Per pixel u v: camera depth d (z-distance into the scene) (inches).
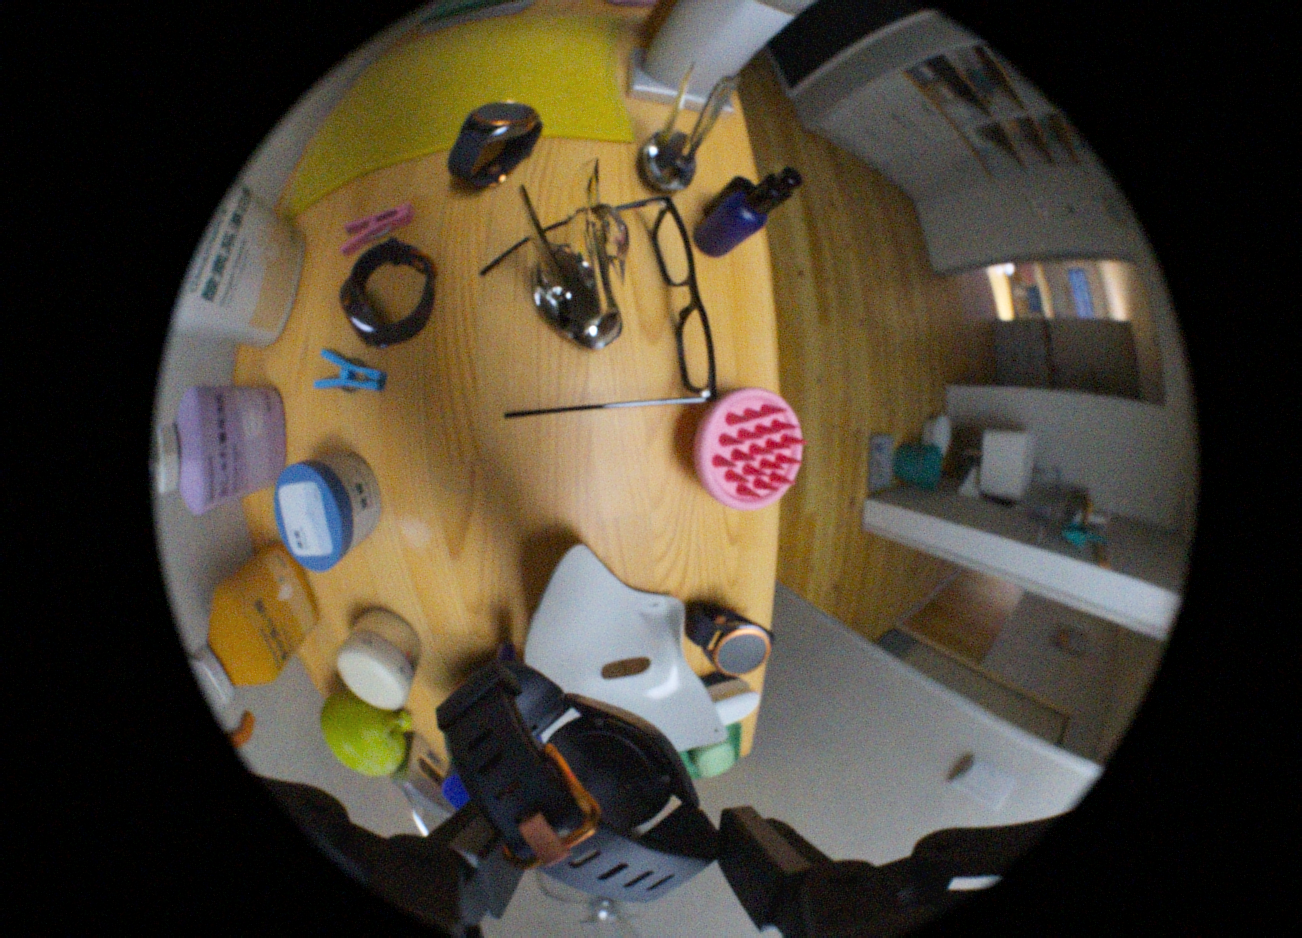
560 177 6.87
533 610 8.56
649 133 7.43
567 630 7.45
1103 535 19.83
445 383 6.90
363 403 5.96
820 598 63.15
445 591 7.48
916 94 20.53
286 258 2.85
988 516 43.96
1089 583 16.39
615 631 8.58
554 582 6.87
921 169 46.48
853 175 53.02
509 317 7.27
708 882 5.84
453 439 7.19
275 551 4.21
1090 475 32.64
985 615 69.26
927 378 70.08
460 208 5.99
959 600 82.38
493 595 8.06
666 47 4.47
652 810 2.29
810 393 53.61
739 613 11.42
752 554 11.18
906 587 80.85
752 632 8.63
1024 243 36.31
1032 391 48.64
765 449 7.99
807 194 48.41
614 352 8.47
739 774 13.01
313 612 5.09
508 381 7.55
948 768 8.35
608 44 5.25
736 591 11.18
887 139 40.29
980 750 8.13
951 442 72.86
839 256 53.03
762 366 10.24
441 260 6.18
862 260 55.79
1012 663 44.96
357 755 3.50
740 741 12.25
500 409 7.58
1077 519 28.46
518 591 8.33
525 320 7.45
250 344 2.84
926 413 71.31
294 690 3.65
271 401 3.91
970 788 5.84
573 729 2.97
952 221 55.79
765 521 11.17
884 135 39.23
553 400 8.07
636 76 5.97
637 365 8.76
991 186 36.37
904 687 16.69
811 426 54.63
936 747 10.40
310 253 3.89
